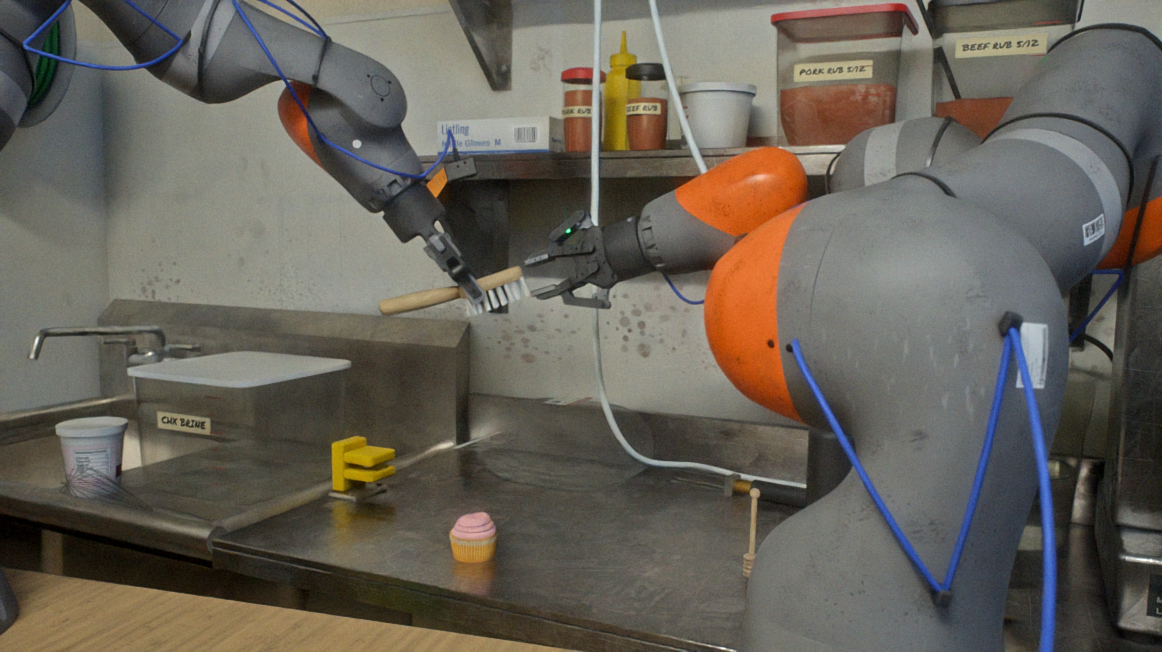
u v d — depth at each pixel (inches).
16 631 37.62
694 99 57.24
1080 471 53.99
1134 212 33.20
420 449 68.90
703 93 56.85
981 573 22.61
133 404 87.05
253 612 39.76
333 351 76.01
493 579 44.64
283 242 80.09
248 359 69.22
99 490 62.53
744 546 49.79
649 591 43.42
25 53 38.82
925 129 37.54
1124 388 40.56
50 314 84.99
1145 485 40.47
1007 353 20.70
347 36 75.18
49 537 64.59
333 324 77.02
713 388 64.36
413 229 48.48
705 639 38.41
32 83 40.13
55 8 42.18
